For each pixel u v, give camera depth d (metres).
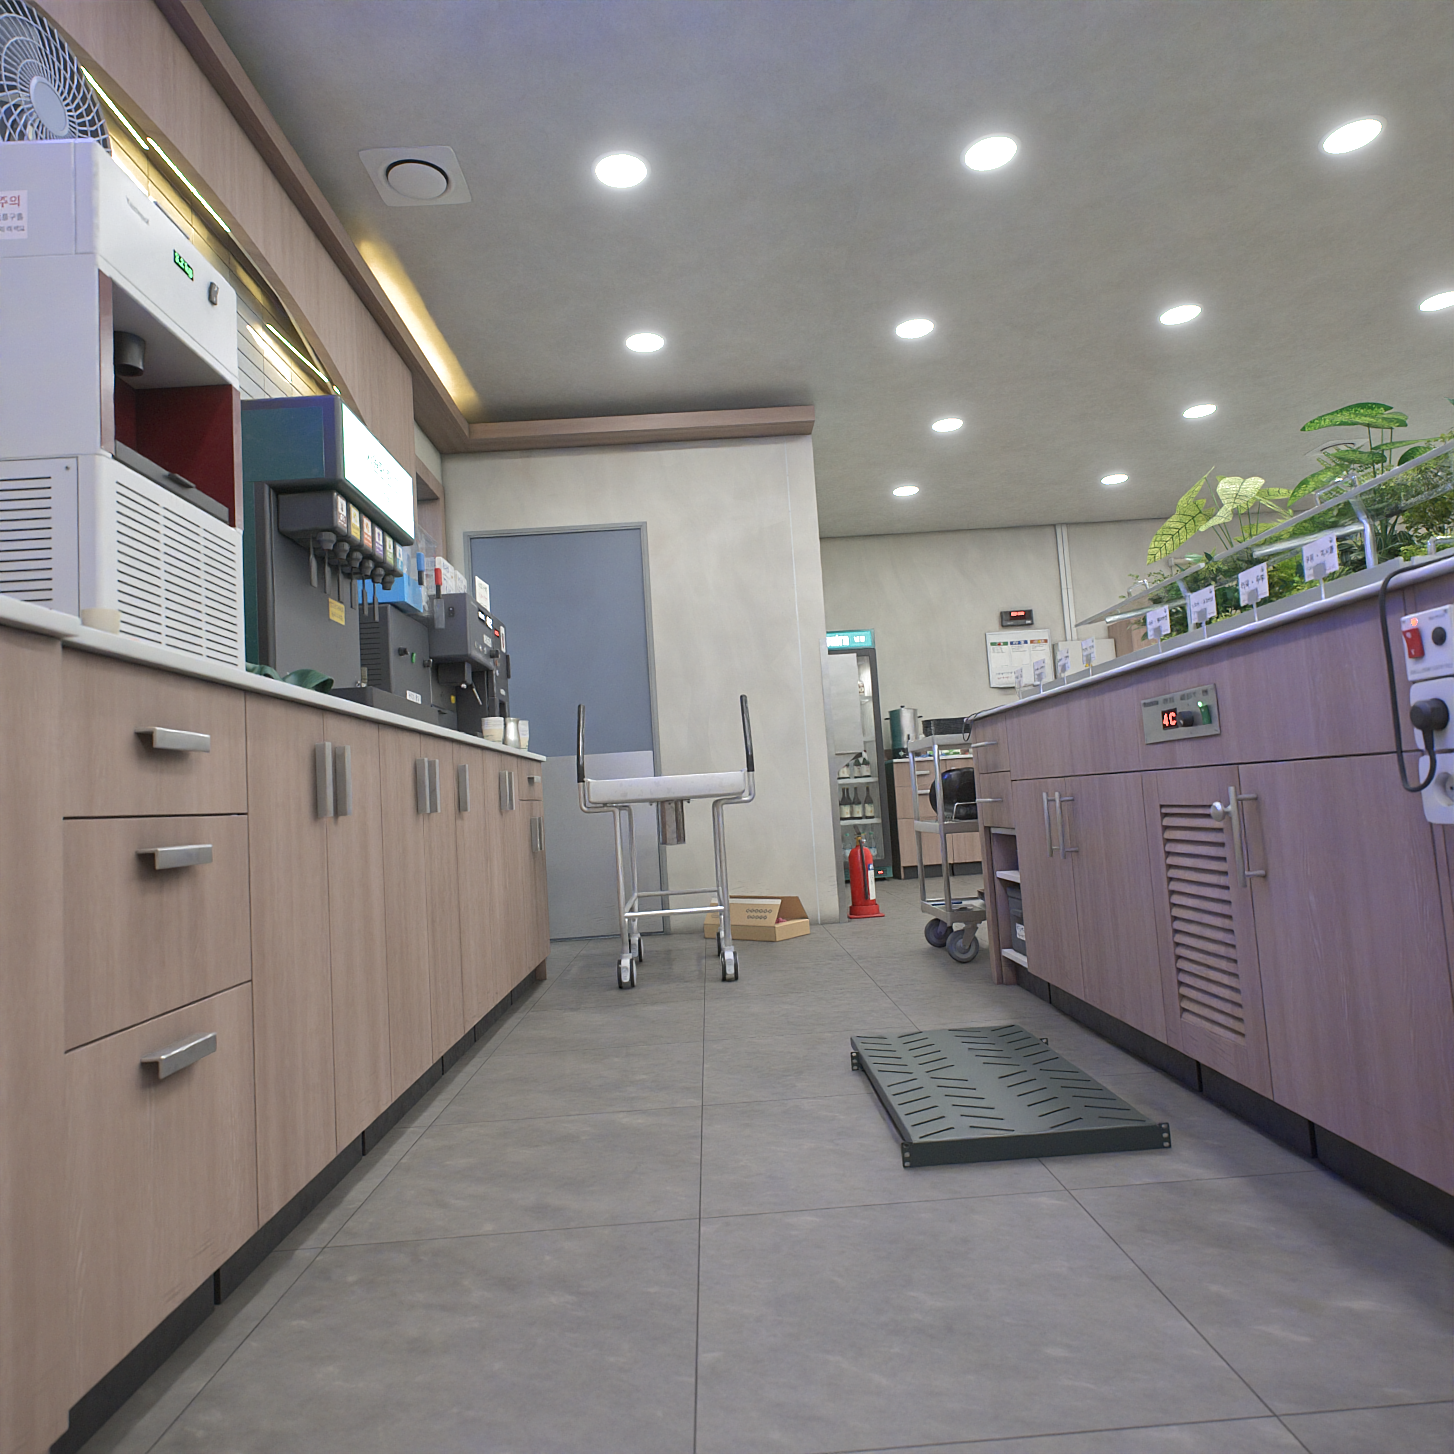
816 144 3.245
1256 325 4.787
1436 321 4.873
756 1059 2.565
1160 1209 1.527
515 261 3.815
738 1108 2.166
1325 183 3.651
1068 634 8.170
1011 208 3.679
